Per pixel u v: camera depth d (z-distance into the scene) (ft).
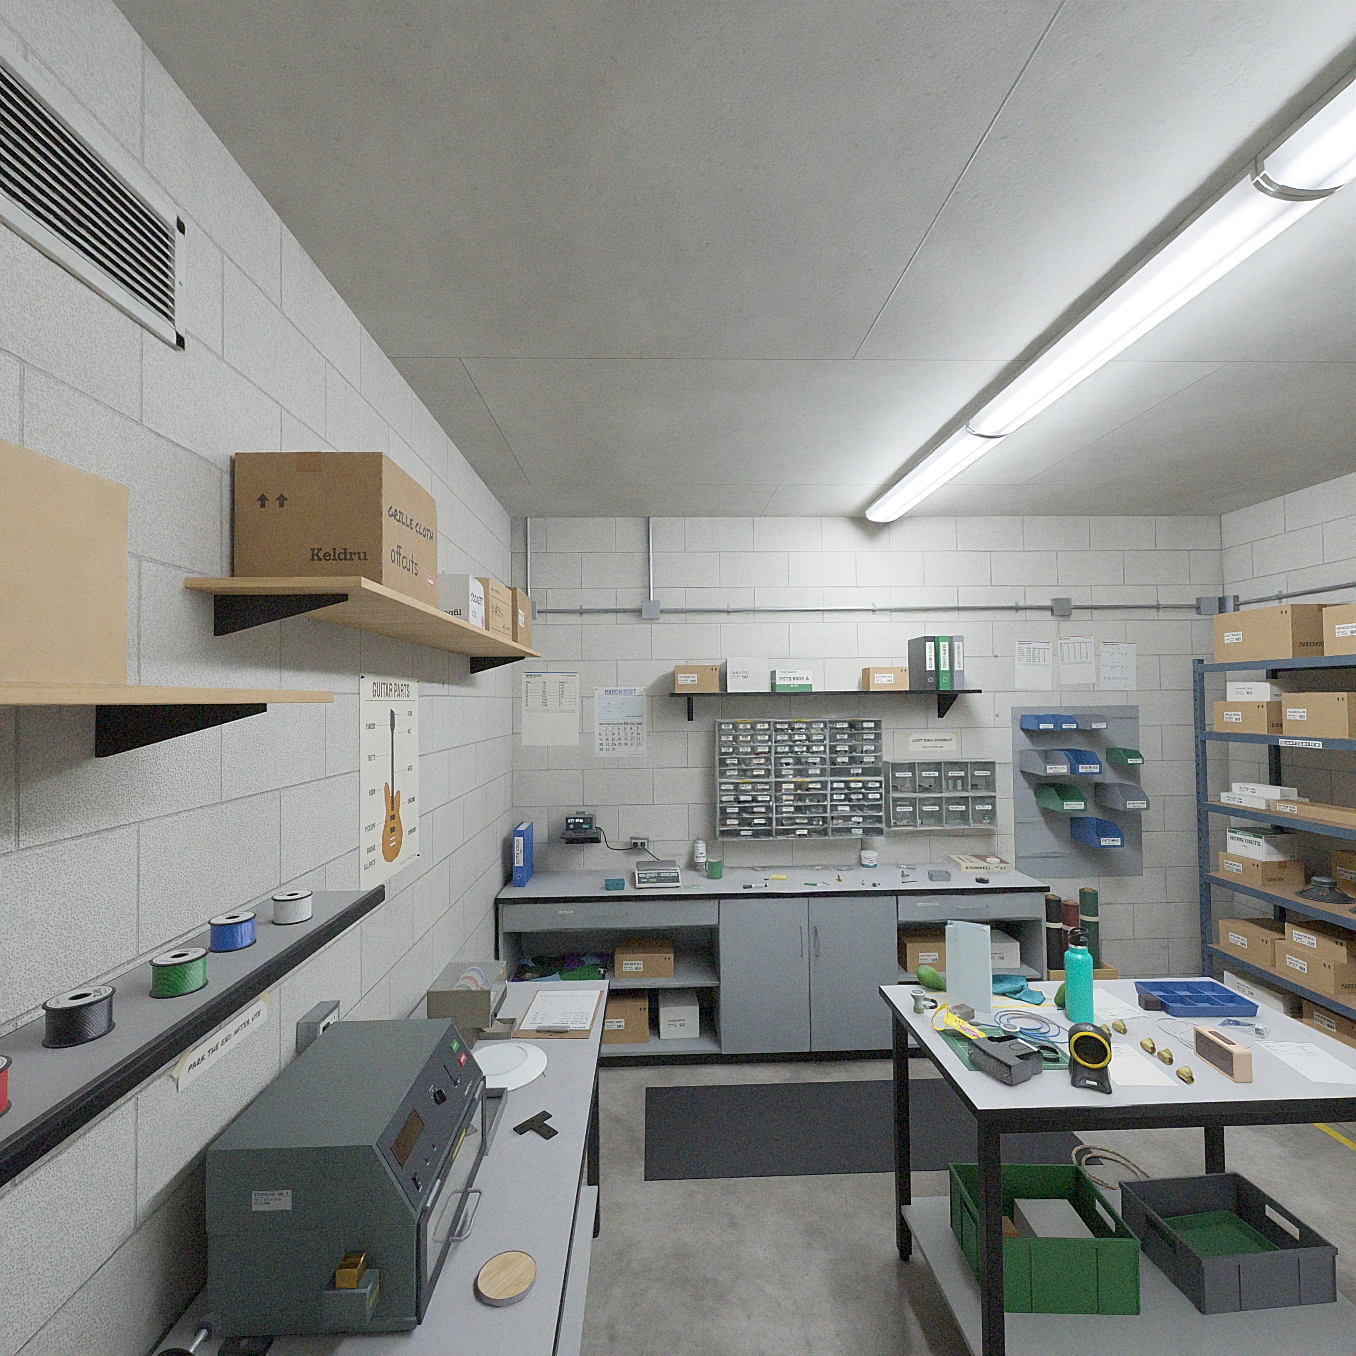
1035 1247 5.947
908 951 11.394
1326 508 11.098
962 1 3.368
